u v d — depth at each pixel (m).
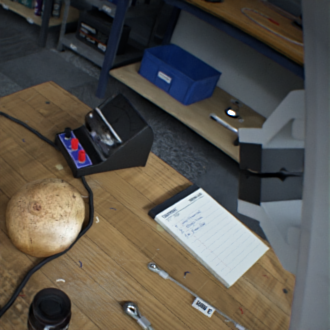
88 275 0.531
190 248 0.589
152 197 0.654
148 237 0.596
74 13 2.863
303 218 0.093
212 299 0.548
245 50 2.236
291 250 0.109
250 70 2.282
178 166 2.153
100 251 0.561
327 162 0.081
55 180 0.505
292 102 0.101
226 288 0.565
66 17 2.541
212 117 2.148
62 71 2.562
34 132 0.691
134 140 0.631
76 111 0.767
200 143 2.348
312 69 0.081
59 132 0.713
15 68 2.476
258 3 1.902
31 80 2.414
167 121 2.424
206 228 0.622
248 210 0.133
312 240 0.089
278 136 0.113
